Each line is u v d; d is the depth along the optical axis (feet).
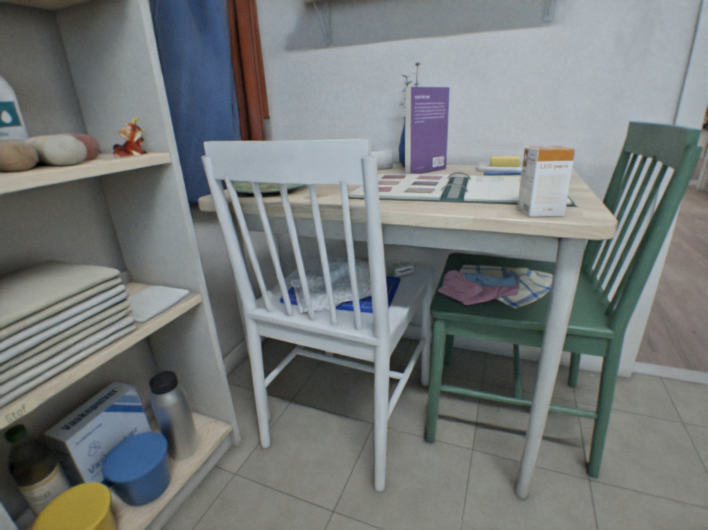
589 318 2.836
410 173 3.557
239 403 4.228
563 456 3.405
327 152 2.168
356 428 3.833
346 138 4.579
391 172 3.828
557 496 3.052
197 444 3.288
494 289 3.128
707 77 3.113
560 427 3.719
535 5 3.414
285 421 3.956
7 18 2.302
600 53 3.368
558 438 3.596
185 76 3.242
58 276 2.289
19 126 2.177
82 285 2.180
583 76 3.482
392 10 3.869
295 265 5.604
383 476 3.131
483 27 3.632
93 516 2.381
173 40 3.147
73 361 2.164
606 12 3.241
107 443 2.910
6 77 2.342
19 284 2.192
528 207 2.144
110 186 2.948
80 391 3.027
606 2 3.215
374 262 2.400
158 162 2.516
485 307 3.062
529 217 2.139
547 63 3.550
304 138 4.784
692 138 2.135
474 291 3.198
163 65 3.262
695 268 7.048
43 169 2.014
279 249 5.597
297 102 4.637
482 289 3.277
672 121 3.354
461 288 3.291
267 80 4.674
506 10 3.511
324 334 2.904
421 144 3.547
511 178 3.148
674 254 7.732
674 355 4.668
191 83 3.272
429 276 3.674
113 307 2.395
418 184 2.983
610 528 2.785
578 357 4.081
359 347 2.851
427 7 3.743
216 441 3.381
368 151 2.101
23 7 2.373
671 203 2.258
